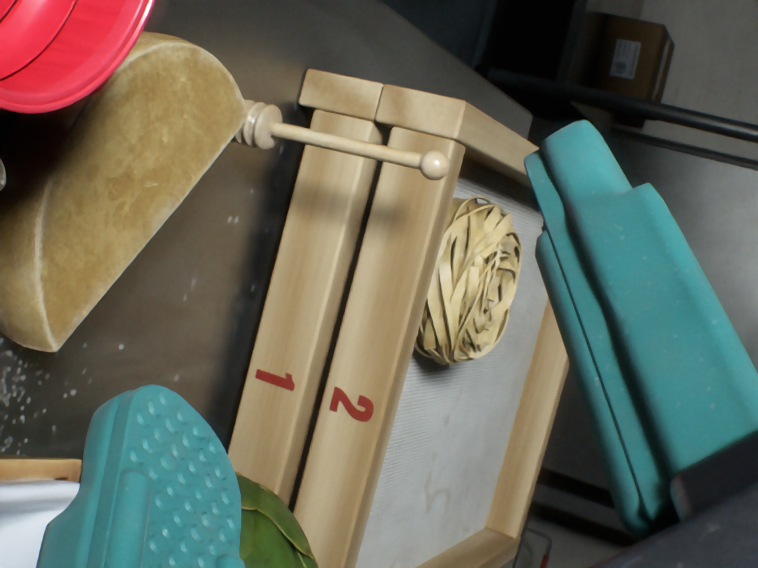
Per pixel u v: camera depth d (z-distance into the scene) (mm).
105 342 441
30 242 346
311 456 520
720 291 2066
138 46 375
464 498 782
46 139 347
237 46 472
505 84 2401
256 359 536
